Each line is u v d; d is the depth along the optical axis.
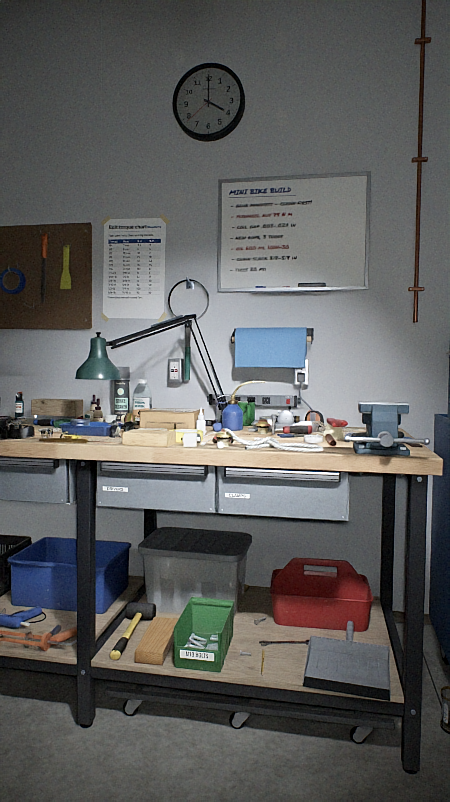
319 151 2.225
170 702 1.735
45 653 1.749
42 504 2.523
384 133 2.175
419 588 1.514
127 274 2.399
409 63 2.148
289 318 2.277
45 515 2.522
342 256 2.216
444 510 1.959
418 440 1.403
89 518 1.689
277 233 2.260
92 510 1.705
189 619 1.856
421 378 2.189
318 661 1.710
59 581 2.053
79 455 1.638
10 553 2.222
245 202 2.279
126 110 2.368
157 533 2.207
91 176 2.410
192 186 2.329
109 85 2.378
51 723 1.746
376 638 1.870
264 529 2.334
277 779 1.518
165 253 2.363
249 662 1.708
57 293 2.438
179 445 1.642
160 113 2.341
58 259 2.430
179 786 1.489
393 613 2.236
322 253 2.230
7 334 2.519
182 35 2.309
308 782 1.508
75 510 2.493
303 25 2.216
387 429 1.459
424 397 2.190
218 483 1.611
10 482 1.717
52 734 1.694
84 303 2.416
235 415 2.038
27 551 2.213
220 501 1.594
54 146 2.437
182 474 1.612
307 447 1.620
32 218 2.471
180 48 2.313
